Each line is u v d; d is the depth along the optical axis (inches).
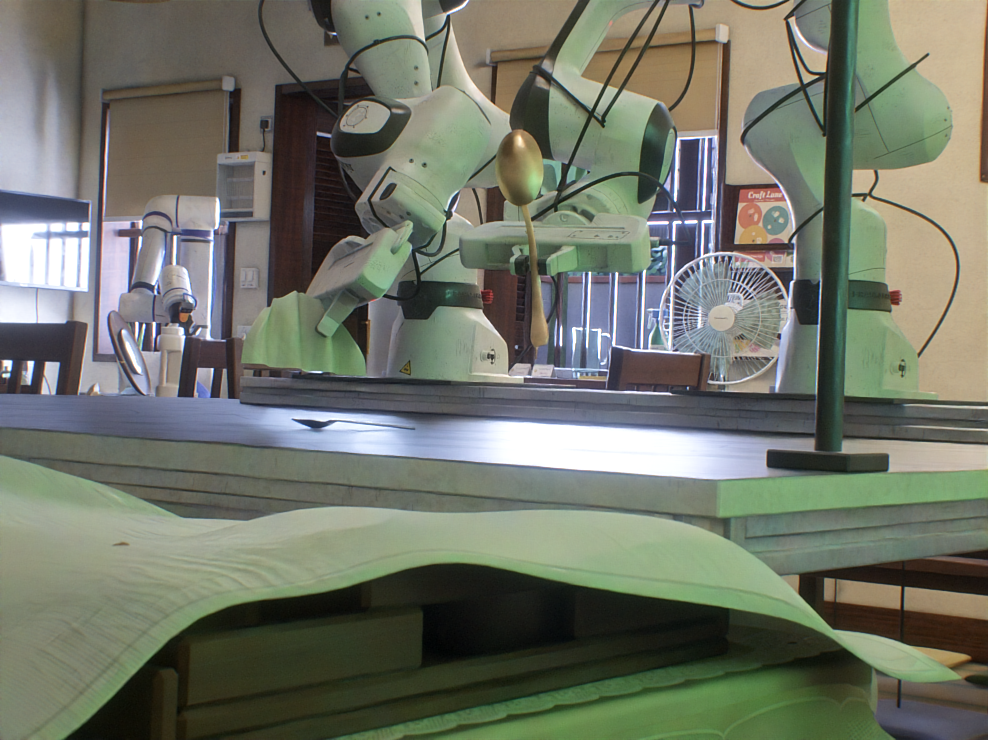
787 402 84.54
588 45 79.91
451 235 101.74
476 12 284.09
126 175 333.36
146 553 21.84
